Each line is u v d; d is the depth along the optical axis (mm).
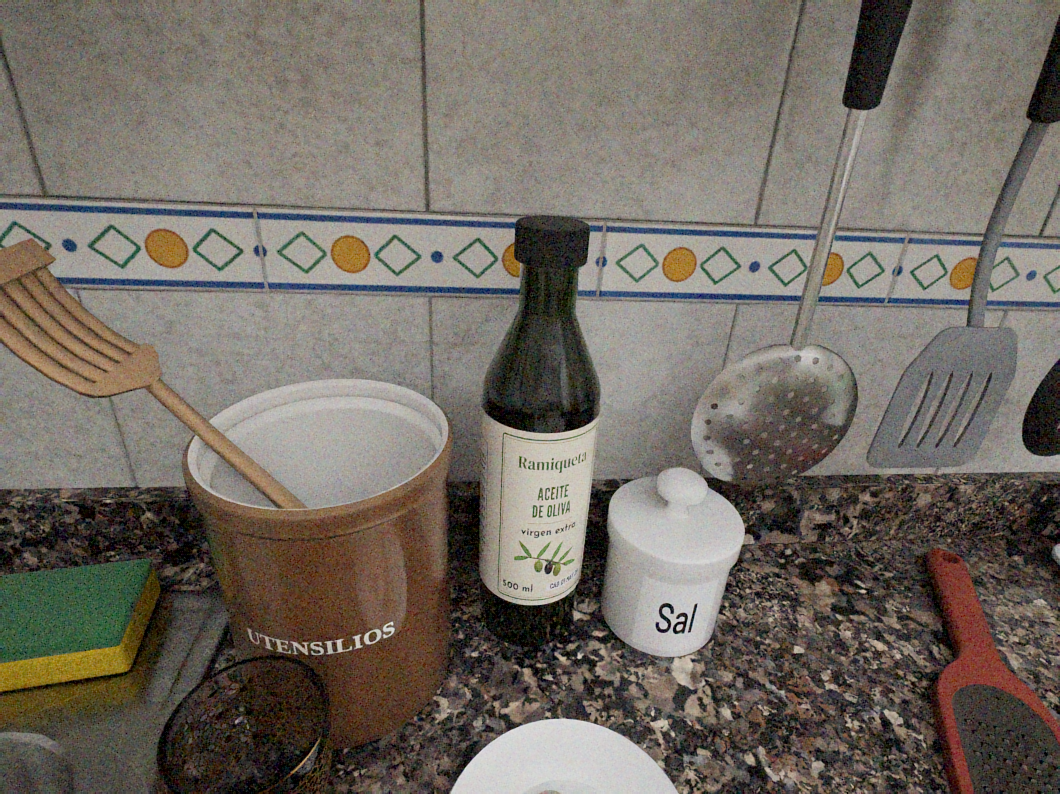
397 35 306
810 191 367
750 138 349
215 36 297
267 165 326
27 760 320
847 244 385
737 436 363
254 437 325
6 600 352
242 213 335
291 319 367
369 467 370
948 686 364
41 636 332
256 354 375
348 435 359
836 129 352
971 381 361
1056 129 367
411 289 366
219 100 310
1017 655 404
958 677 369
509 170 342
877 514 483
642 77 327
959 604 421
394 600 288
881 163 364
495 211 351
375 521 257
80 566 379
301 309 365
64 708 328
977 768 320
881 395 445
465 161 337
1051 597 454
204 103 309
